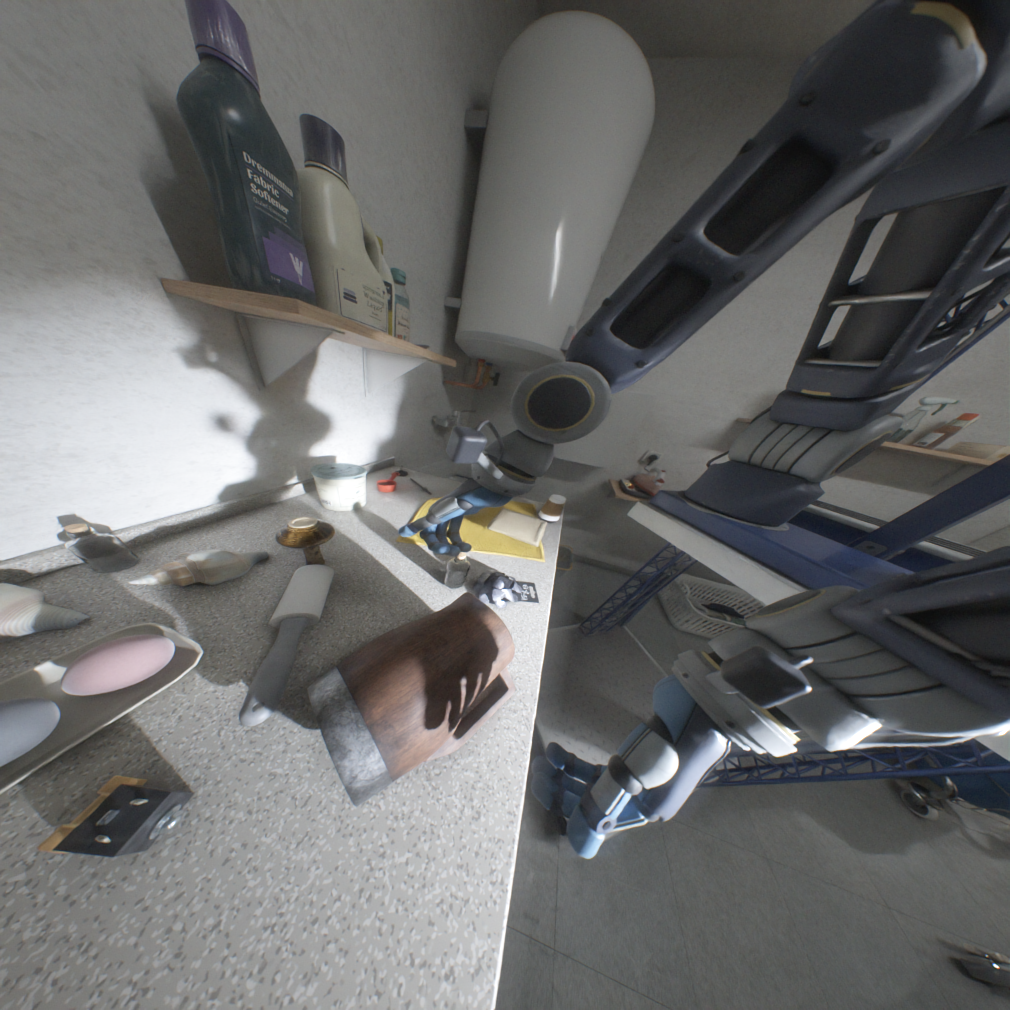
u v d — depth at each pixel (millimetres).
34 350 273
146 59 261
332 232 368
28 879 157
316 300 415
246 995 139
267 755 223
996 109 111
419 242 658
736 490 374
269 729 238
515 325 772
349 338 472
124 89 258
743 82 711
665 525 430
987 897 711
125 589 336
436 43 495
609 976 517
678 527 410
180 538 436
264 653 296
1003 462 287
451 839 199
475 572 492
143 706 237
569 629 1121
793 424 325
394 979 150
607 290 1025
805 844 742
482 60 597
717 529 376
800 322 936
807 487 334
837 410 272
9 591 269
